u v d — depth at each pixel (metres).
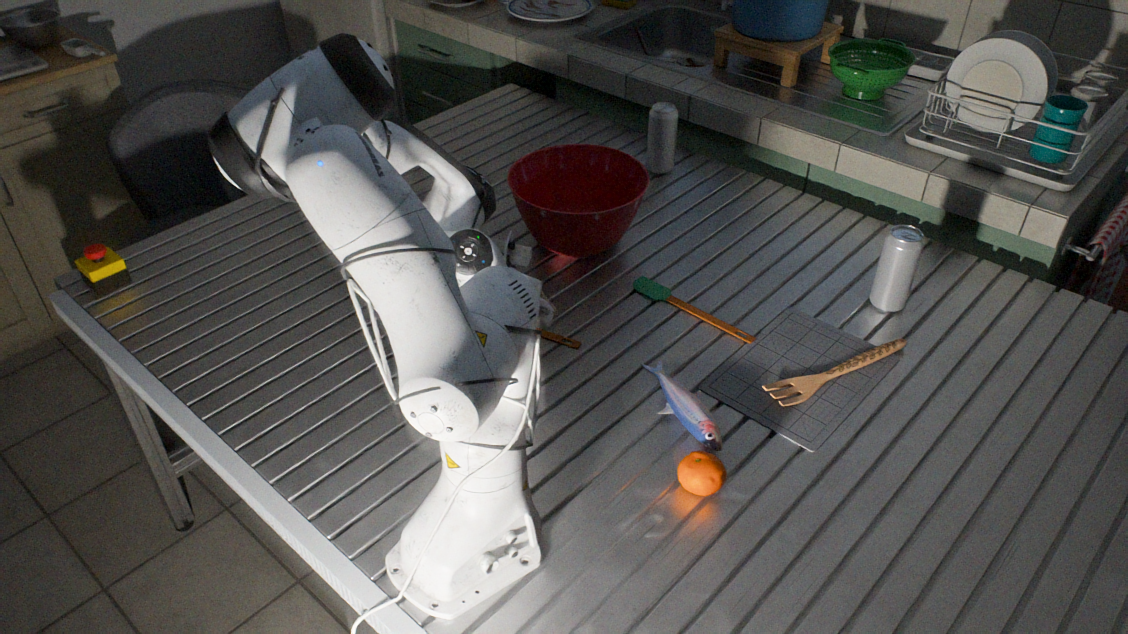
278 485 1.276
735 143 2.099
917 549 1.168
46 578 2.077
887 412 1.377
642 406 1.397
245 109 0.916
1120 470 1.273
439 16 2.589
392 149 1.121
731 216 1.857
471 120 2.265
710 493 1.227
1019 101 1.741
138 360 1.515
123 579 2.071
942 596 1.110
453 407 0.893
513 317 0.989
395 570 1.154
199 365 1.495
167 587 2.051
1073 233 1.760
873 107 2.006
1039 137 1.711
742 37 2.118
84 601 2.024
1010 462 1.305
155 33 2.955
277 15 3.264
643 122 2.272
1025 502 1.229
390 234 0.885
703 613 1.098
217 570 2.087
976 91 1.790
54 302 1.652
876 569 1.144
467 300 0.987
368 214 0.873
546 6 2.594
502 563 1.144
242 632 1.954
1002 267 1.690
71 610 2.006
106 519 2.216
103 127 2.591
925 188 1.785
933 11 2.185
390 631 1.088
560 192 1.840
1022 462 1.289
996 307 1.589
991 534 1.186
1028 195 1.681
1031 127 1.853
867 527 1.200
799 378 1.429
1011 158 1.742
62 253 2.665
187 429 1.376
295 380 1.460
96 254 1.638
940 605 1.100
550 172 1.820
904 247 1.490
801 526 1.202
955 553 1.164
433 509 1.114
